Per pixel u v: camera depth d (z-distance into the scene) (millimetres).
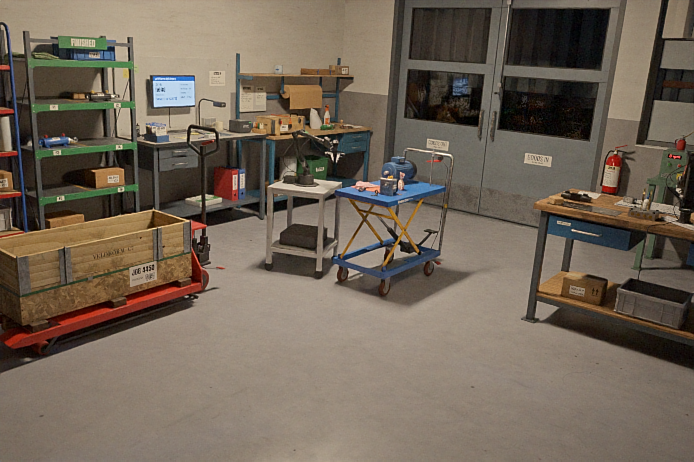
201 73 6314
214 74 6445
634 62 5913
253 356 3713
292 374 3533
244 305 4437
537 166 6820
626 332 4342
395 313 4444
